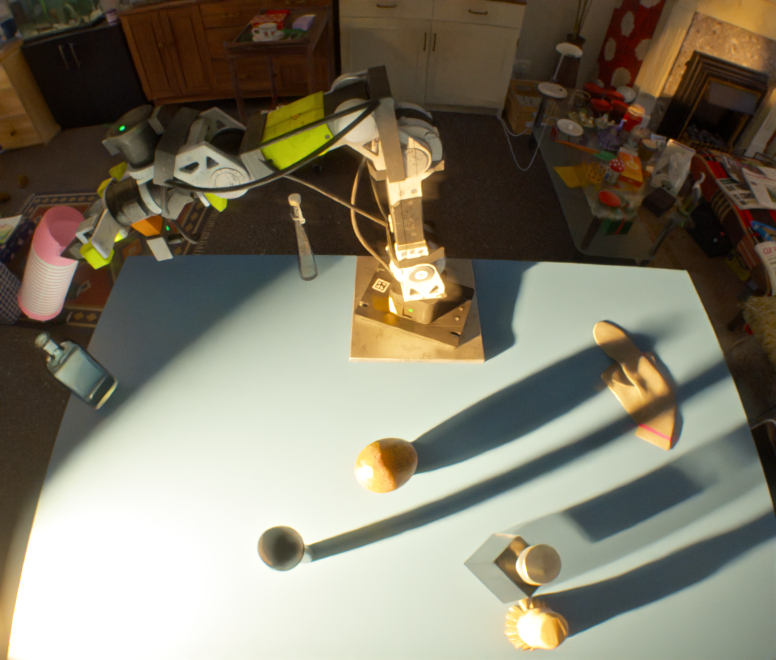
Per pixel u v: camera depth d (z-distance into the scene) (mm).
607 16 2258
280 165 425
